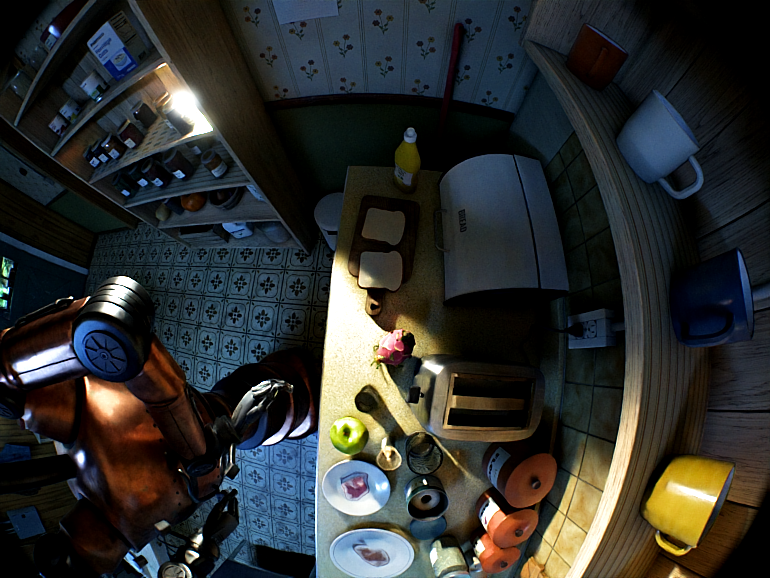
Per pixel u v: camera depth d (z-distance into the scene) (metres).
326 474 0.534
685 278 0.111
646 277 0.137
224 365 1.509
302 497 1.309
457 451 0.554
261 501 1.296
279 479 1.339
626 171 0.162
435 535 0.485
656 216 0.150
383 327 0.628
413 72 0.627
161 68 0.437
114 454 0.191
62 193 0.879
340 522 0.517
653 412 0.112
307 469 1.356
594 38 0.123
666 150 0.105
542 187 0.500
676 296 0.121
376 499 0.524
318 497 0.536
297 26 0.446
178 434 0.259
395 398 0.591
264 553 1.177
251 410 0.382
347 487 0.537
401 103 0.763
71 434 0.153
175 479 0.281
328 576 0.463
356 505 0.522
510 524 0.369
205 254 1.687
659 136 0.103
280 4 0.355
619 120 0.183
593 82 0.186
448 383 0.415
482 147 0.936
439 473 0.543
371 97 0.744
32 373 0.087
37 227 0.864
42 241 0.975
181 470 0.302
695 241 0.143
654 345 0.125
